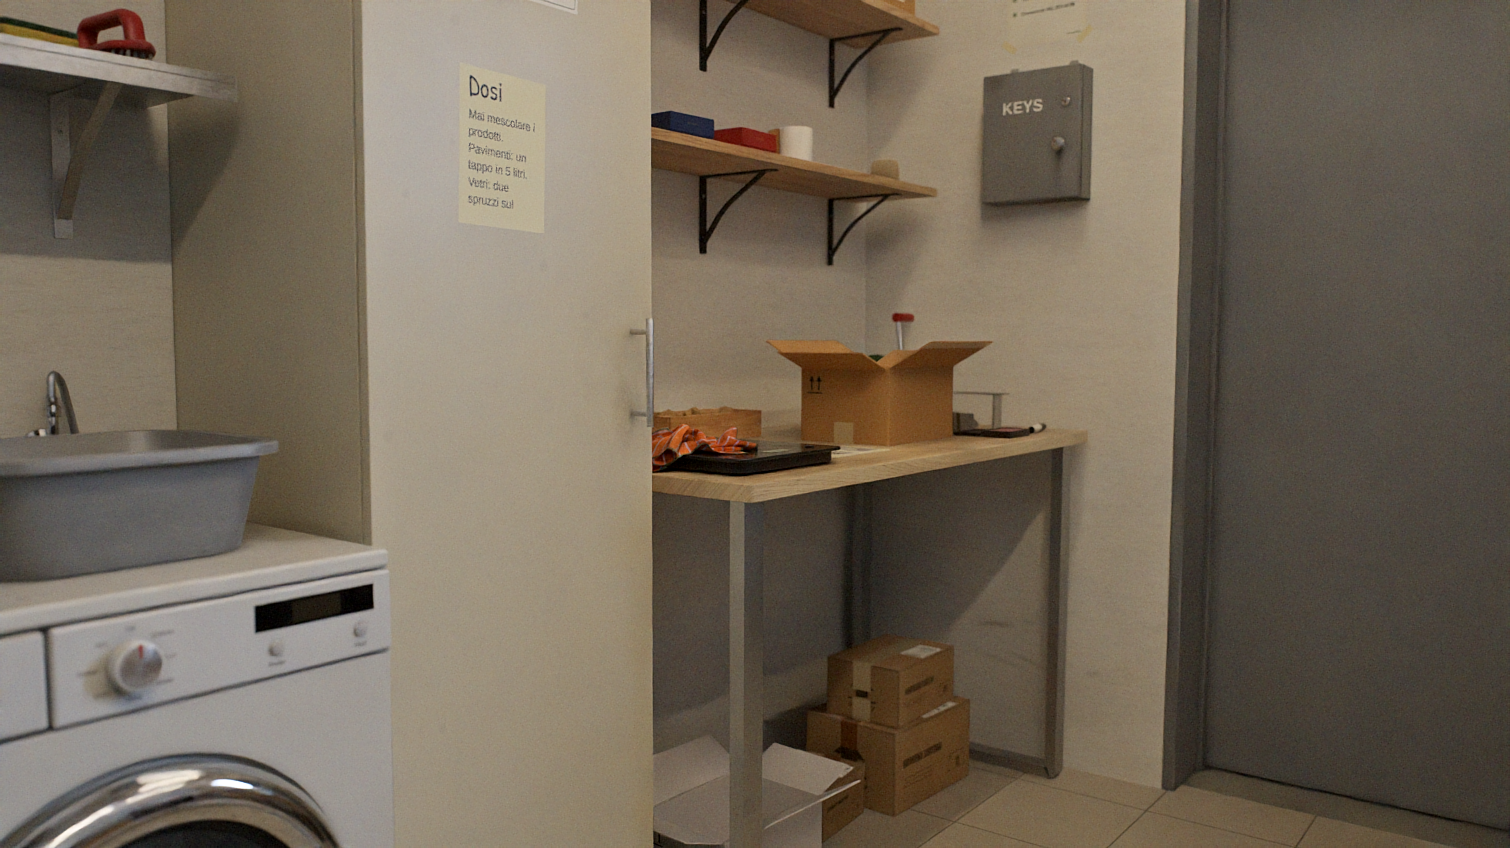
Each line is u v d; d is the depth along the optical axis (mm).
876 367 2386
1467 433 2562
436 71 1486
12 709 1061
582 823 1765
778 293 2934
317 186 1470
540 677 1682
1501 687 2548
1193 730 2907
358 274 1429
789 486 1848
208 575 1222
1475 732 2584
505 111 1578
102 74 1385
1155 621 2807
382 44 1421
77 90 1534
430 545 1516
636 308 1805
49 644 1087
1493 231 2509
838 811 2568
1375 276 2656
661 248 2578
